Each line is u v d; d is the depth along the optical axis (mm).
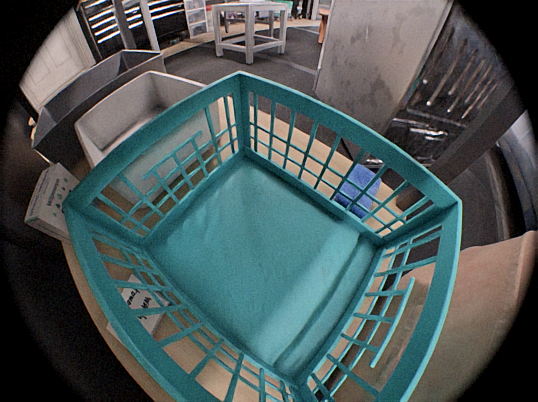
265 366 194
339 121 194
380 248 293
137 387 207
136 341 80
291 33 1865
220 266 284
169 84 398
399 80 342
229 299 260
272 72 1084
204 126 348
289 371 206
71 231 105
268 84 217
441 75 278
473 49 176
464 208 631
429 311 102
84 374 130
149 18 651
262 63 1170
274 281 277
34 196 168
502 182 804
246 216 329
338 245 309
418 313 170
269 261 292
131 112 445
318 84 830
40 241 229
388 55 343
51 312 166
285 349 224
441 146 574
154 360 77
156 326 227
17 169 244
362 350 148
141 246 263
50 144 271
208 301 255
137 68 389
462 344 81
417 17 198
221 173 362
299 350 223
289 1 2281
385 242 285
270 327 241
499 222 598
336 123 199
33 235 212
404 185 191
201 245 299
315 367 190
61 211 211
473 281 127
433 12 153
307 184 334
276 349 224
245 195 349
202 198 342
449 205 152
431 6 148
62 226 208
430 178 154
